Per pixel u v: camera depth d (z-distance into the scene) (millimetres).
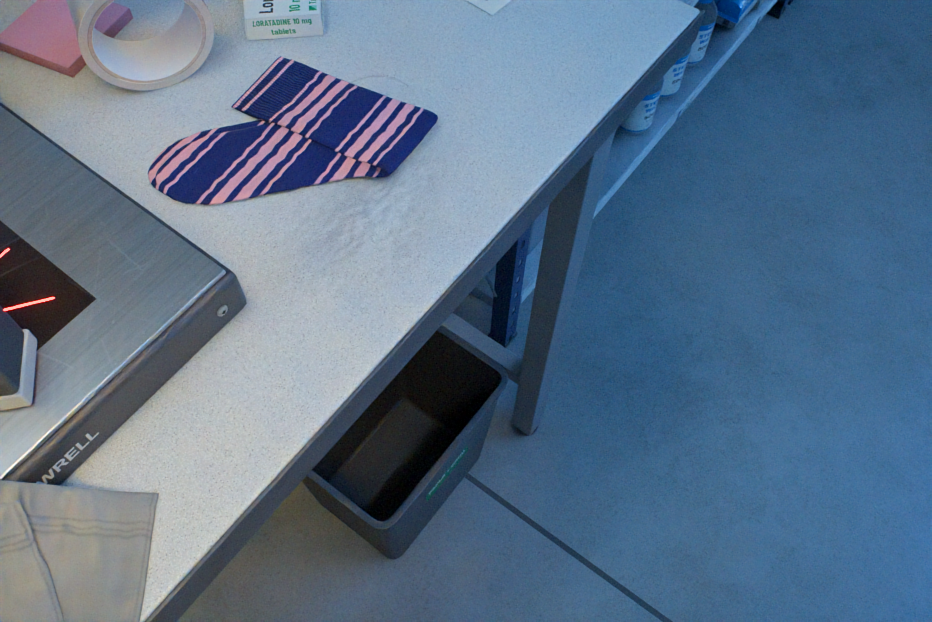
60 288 465
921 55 1941
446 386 1309
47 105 596
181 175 557
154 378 465
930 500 1375
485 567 1311
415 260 529
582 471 1396
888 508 1368
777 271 1612
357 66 620
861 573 1311
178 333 462
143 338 450
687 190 1713
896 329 1548
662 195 1705
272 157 566
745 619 1274
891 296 1586
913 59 1933
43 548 419
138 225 489
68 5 559
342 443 1343
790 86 1877
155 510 442
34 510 418
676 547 1331
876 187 1726
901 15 2015
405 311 510
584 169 805
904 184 1732
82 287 466
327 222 544
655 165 1747
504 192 559
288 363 490
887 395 1476
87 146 576
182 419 471
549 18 651
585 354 1511
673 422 1444
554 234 920
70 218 491
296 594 1285
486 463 1401
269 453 461
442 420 1420
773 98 1856
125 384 445
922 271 1617
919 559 1324
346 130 574
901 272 1615
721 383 1484
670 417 1449
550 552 1325
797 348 1524
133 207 496
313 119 579
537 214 584
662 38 641
